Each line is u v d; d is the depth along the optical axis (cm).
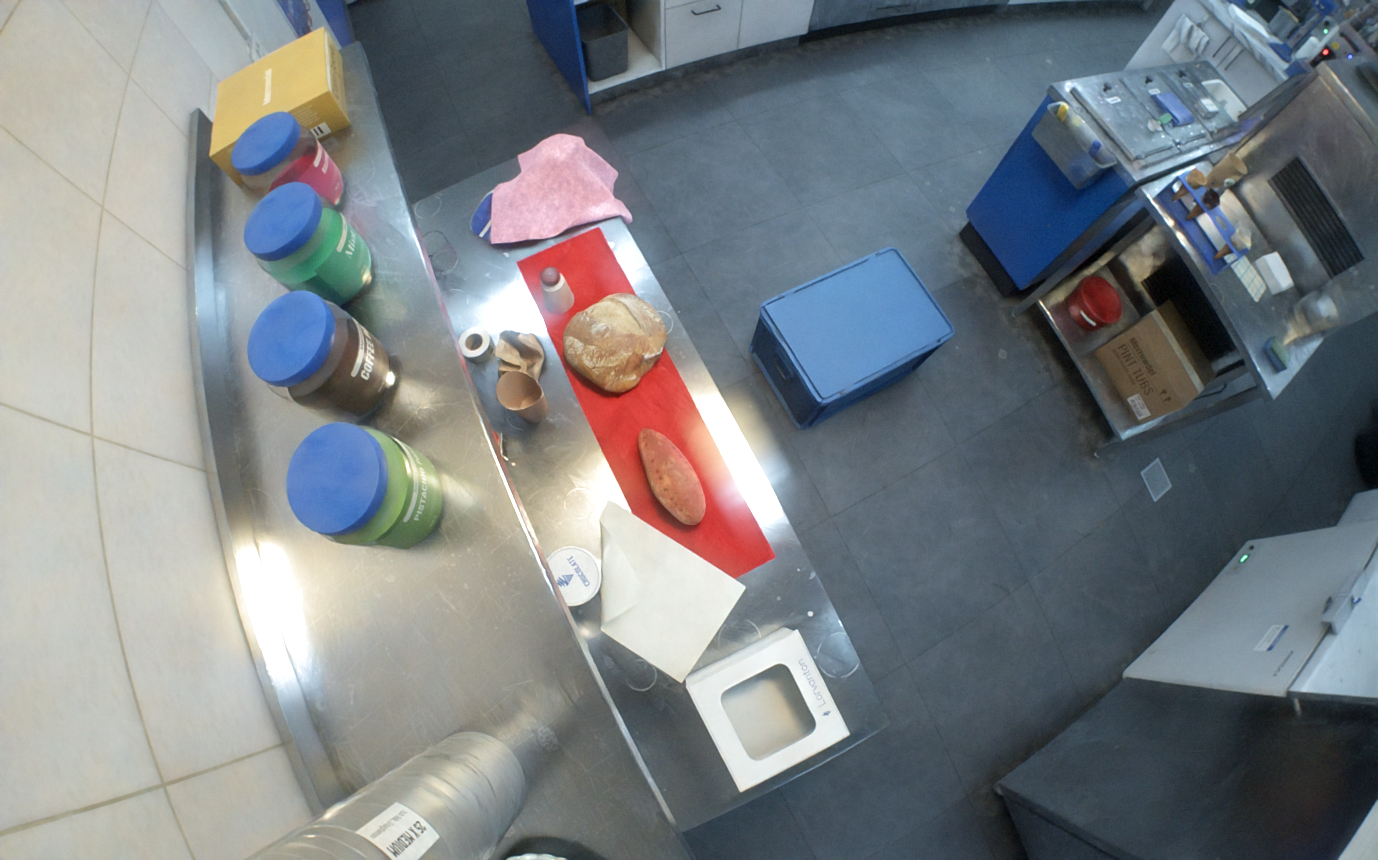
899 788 163.8
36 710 19.7
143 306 45.1
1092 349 183.6
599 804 43.8
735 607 96.0
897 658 175.8
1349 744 60.0
